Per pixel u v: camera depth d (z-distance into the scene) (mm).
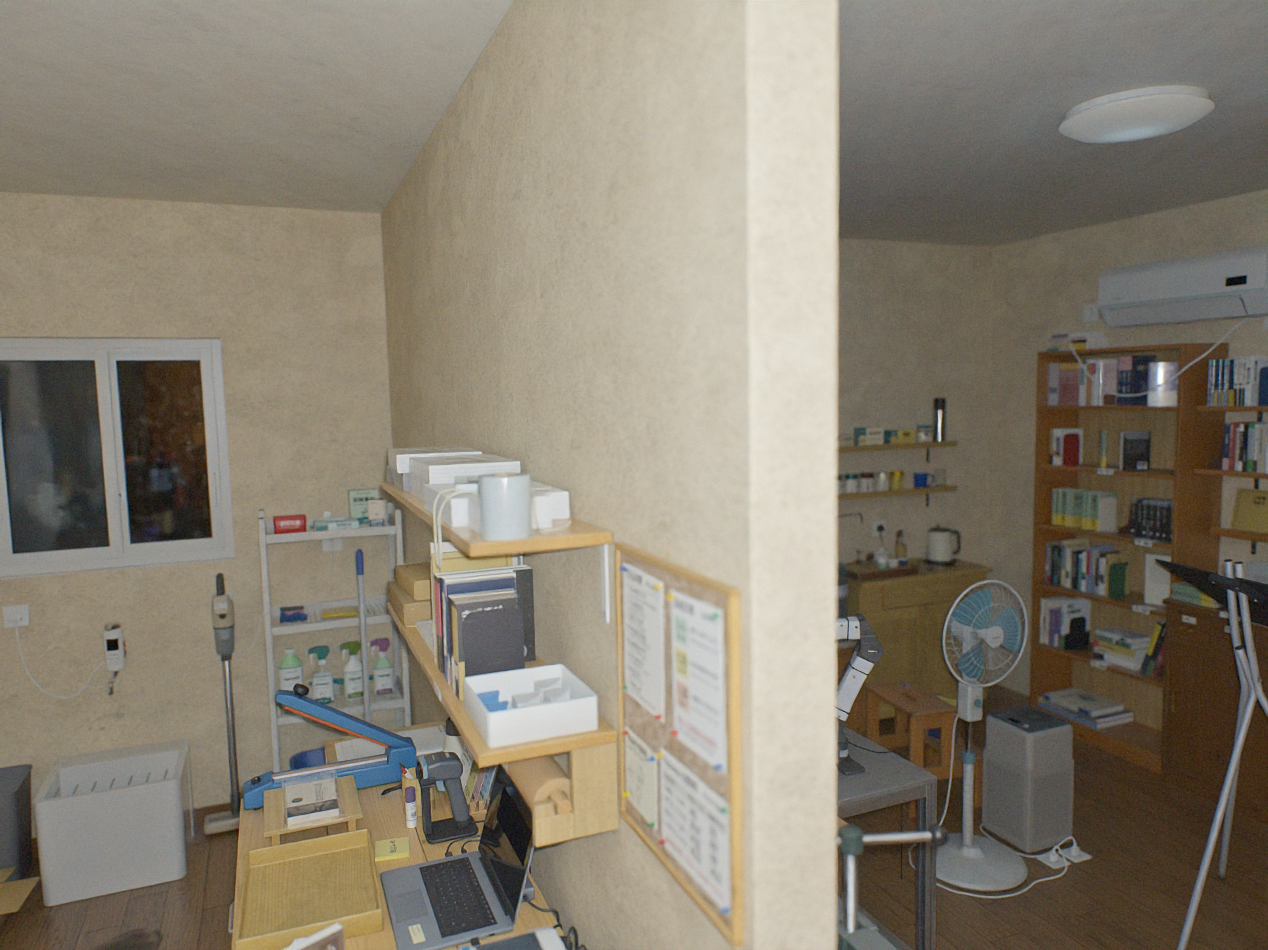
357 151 2936
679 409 1207
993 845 3479
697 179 1120
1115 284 4320
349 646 3860
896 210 4114
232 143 2818
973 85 2417
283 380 3840
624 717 1439
